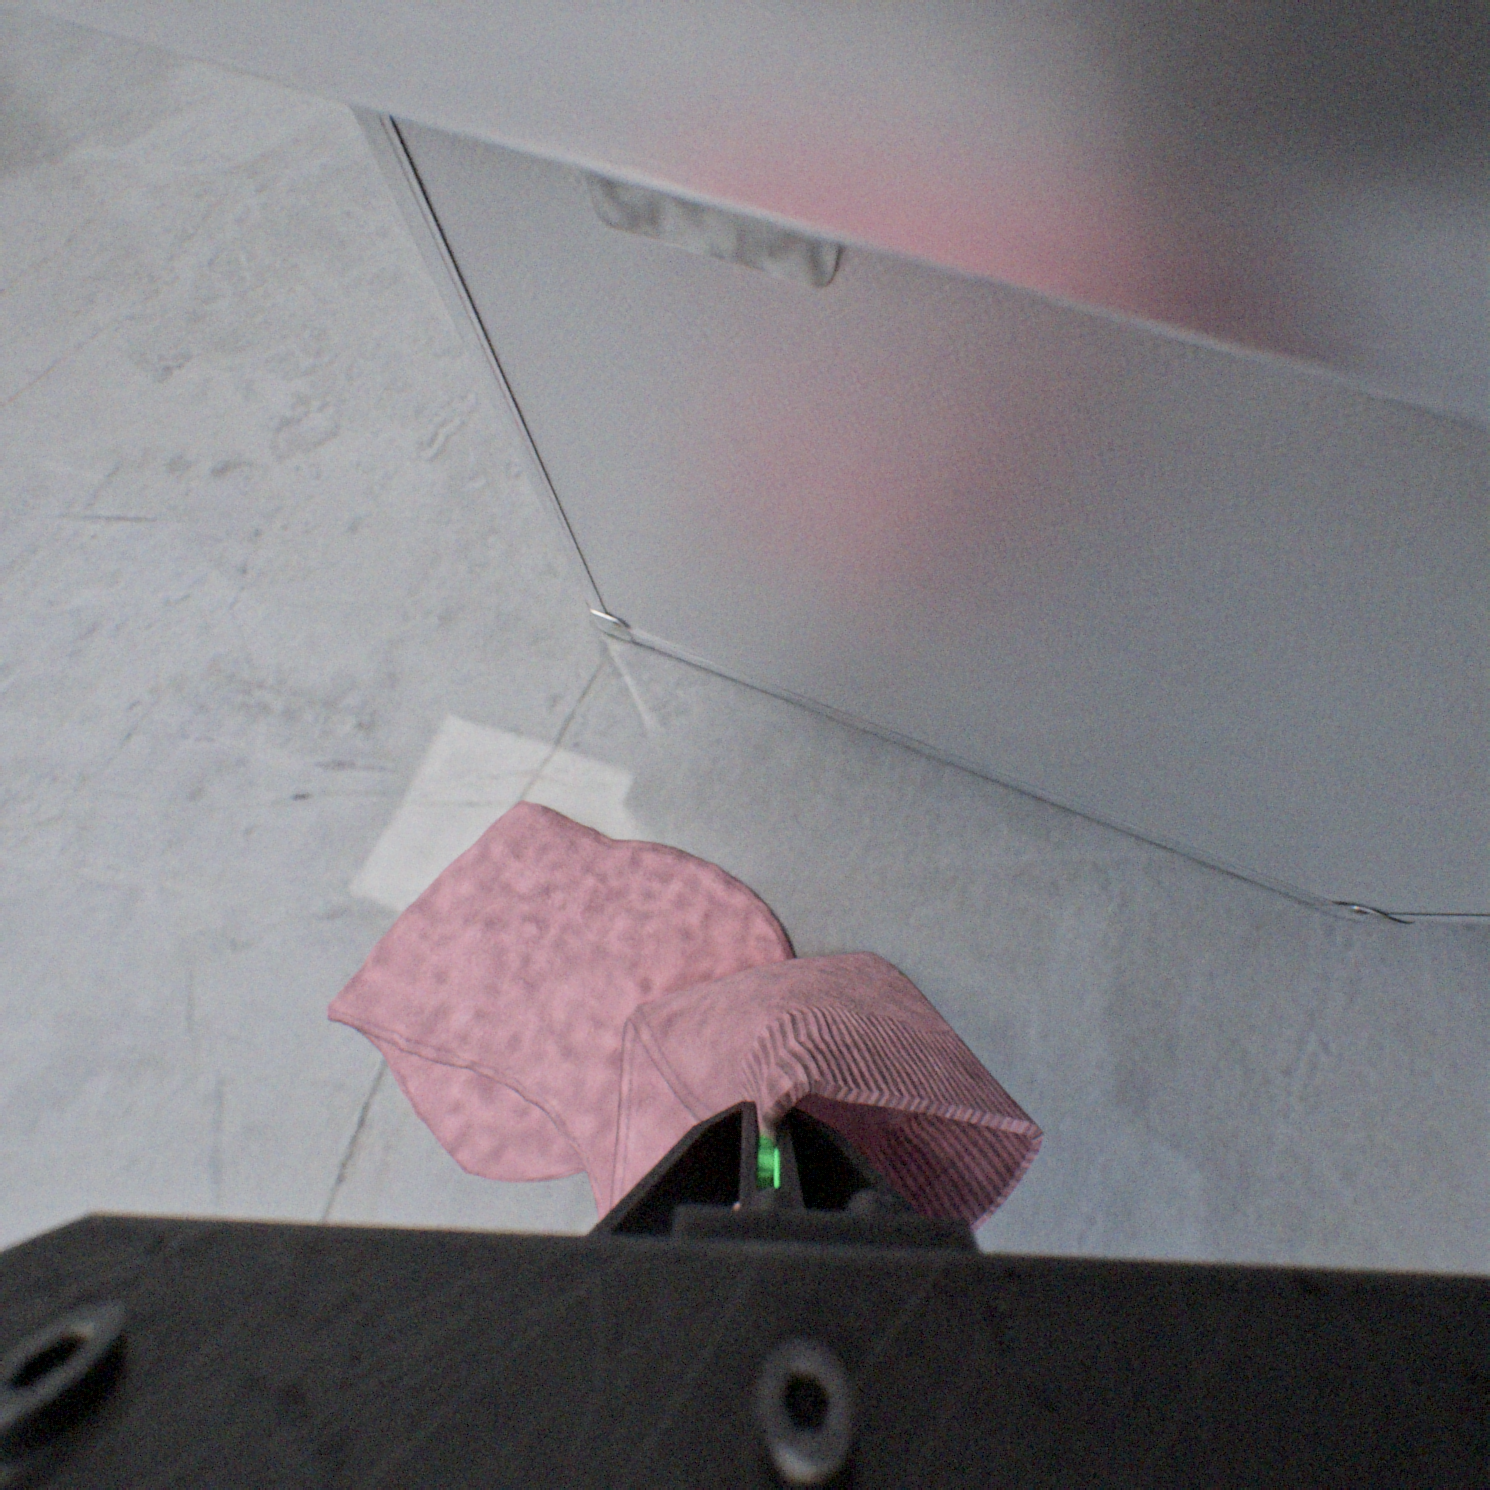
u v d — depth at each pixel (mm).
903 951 185
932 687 162
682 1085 110
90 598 224
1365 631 90
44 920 180
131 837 191
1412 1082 176
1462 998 186
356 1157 160
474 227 87
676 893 183
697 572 156
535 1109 161
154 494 244
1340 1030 181
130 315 284
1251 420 69
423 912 167
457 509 246
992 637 130
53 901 183
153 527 237
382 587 230
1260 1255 159
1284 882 187
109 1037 169
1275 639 98
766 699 217
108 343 276
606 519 149
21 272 293
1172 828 184
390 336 285
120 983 175
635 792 202
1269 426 69
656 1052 121
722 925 180
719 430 105
